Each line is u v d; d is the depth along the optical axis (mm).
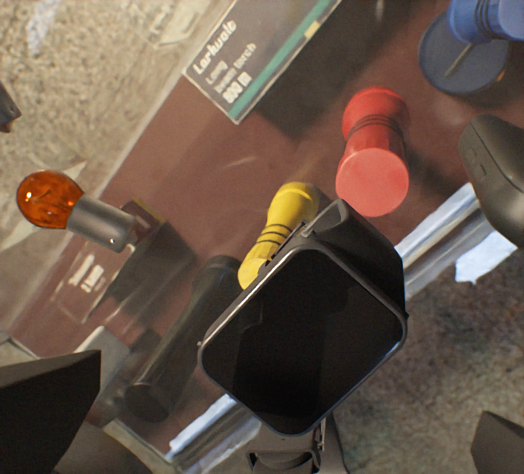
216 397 881
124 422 963
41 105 1238
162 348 356
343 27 593
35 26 1158
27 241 1424
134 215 712
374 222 682
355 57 603
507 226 95
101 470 231
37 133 1273
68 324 892
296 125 653
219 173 706
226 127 676
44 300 882
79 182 1303
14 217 1400
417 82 598
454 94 545
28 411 78
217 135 684
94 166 1273
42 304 887
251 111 597
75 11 1122
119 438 1678
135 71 1146
